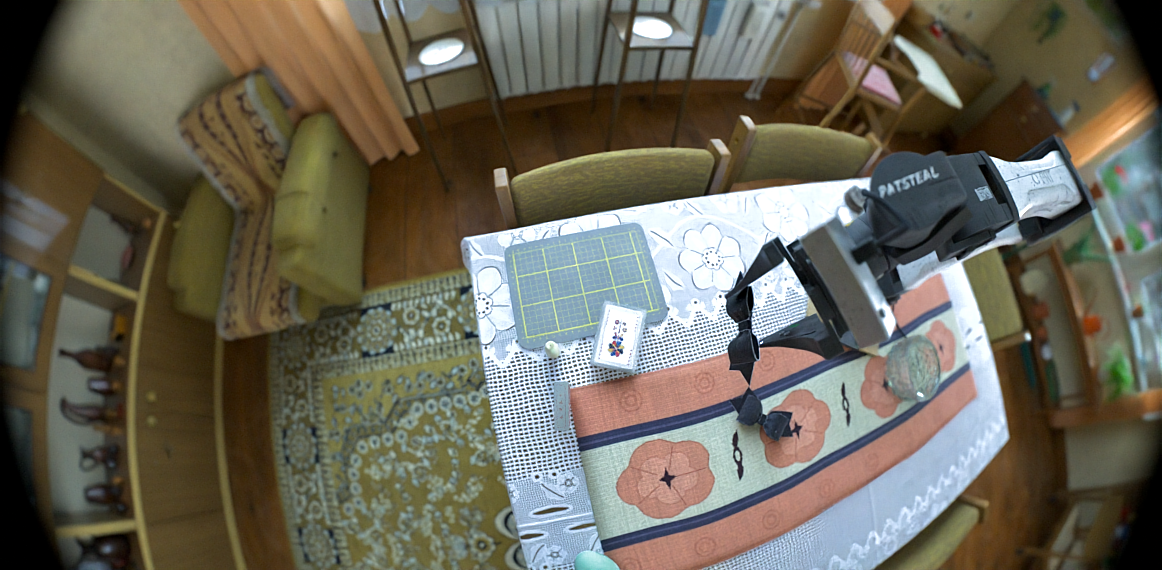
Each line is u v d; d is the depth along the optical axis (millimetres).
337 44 891
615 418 477
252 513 909
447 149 1551
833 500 427
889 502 419
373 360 1195
